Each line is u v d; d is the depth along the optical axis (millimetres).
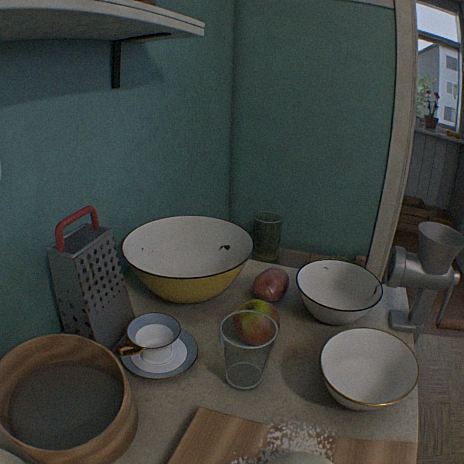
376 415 361
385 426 340
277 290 572
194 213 1003
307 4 861
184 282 501
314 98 1021
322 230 1226
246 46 1009
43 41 334
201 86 863
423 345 1390
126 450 313
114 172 593
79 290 396
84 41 412
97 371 412
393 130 961
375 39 843
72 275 390
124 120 583
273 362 468
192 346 482
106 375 408
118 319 481
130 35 442
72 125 455
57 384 392
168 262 684
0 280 368
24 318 419
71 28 309
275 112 1091
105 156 556
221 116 1056
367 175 1075
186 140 854
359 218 1153
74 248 447
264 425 347
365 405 322
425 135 2483
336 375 425
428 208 2737
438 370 1217
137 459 304
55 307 490
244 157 1205
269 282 575
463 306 1643
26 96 347
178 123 791
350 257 1232
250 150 1185
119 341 486
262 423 350
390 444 296
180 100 771
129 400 331
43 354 399
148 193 729
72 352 417
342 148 1066
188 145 872
